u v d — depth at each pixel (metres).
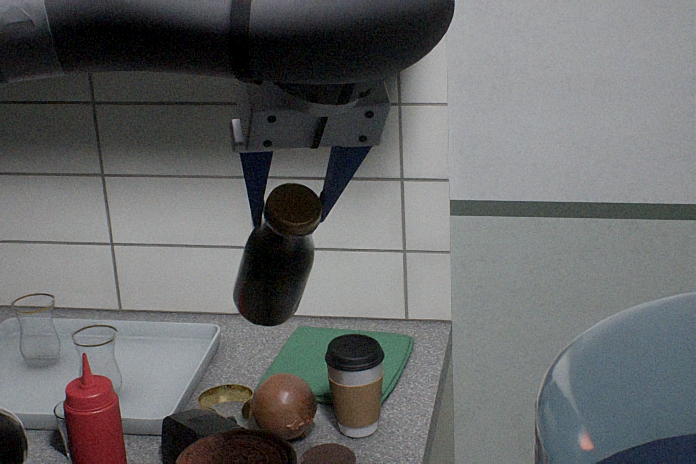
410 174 1.630
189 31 0.720
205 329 1.675
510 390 1.736
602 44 1.534
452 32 1.558
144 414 1.511
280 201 1.010
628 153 1.581
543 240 1.644
